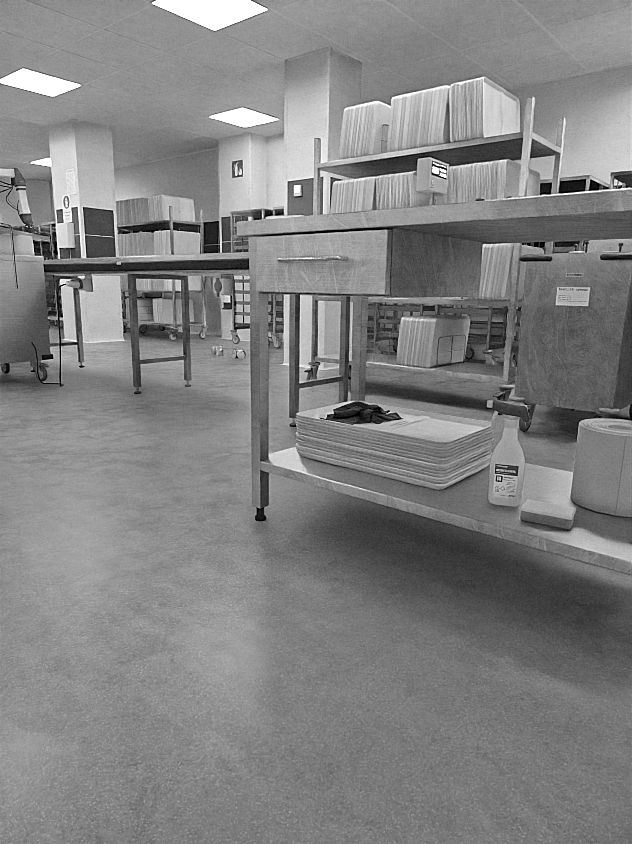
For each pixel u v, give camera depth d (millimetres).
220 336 8919
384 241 1398
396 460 1635
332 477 1677
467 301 3584
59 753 935
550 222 1245
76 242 7452
